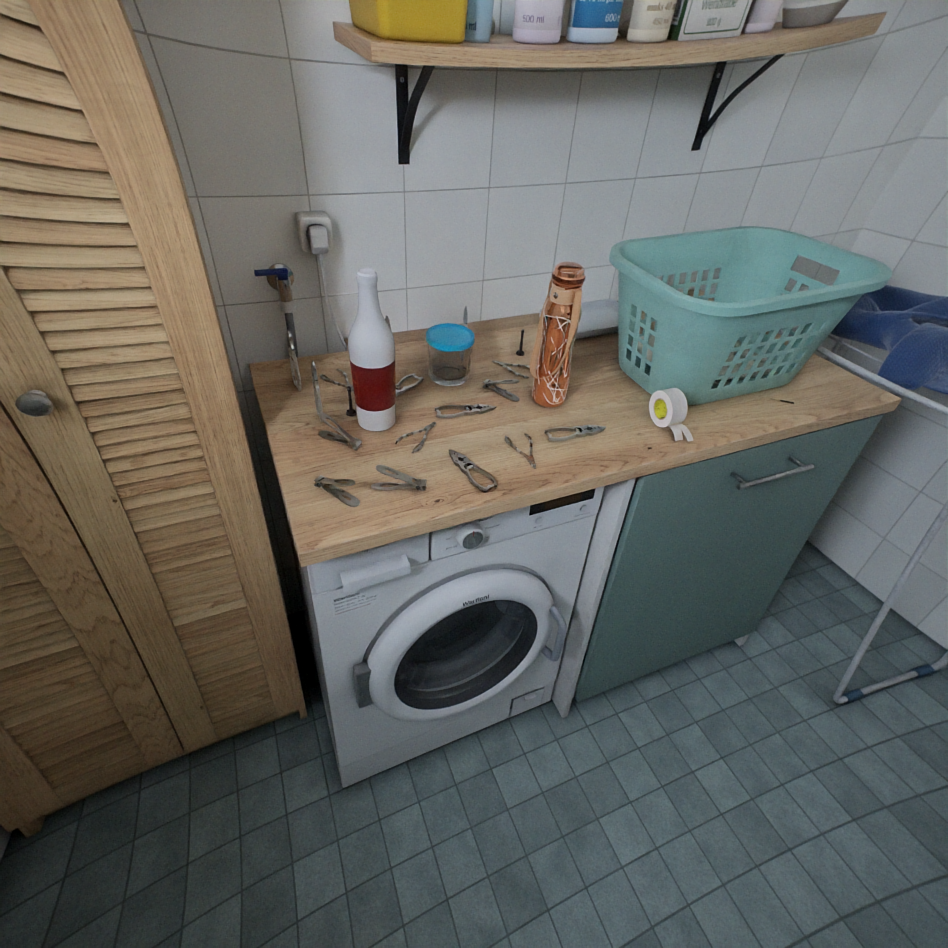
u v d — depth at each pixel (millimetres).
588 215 1451
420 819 1429
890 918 1407
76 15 672
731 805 1509
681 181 1506
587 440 1114
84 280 790
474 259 1392
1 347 800
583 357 1374
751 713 1700
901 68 1602
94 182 742
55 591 1039
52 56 683
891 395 1307
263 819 1415
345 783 1446
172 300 837
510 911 1311
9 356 808
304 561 862
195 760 1509
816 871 1435
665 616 1487
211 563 1143
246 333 1277
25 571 1007
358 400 1058
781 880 1410
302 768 1503
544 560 1239
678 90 1366
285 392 1175
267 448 1464
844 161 1695
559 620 1266
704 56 1103
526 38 1030
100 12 675
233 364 1306
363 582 998
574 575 1323
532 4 1007
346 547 880
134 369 877
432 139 1204
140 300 825
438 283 1390
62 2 667
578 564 1303
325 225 1174
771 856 1440
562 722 1635
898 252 1813
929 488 1856
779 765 1596
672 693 1727
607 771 1543
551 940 1284
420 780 1496
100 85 697
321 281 1276
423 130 1187
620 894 1350
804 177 1667
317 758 1523
